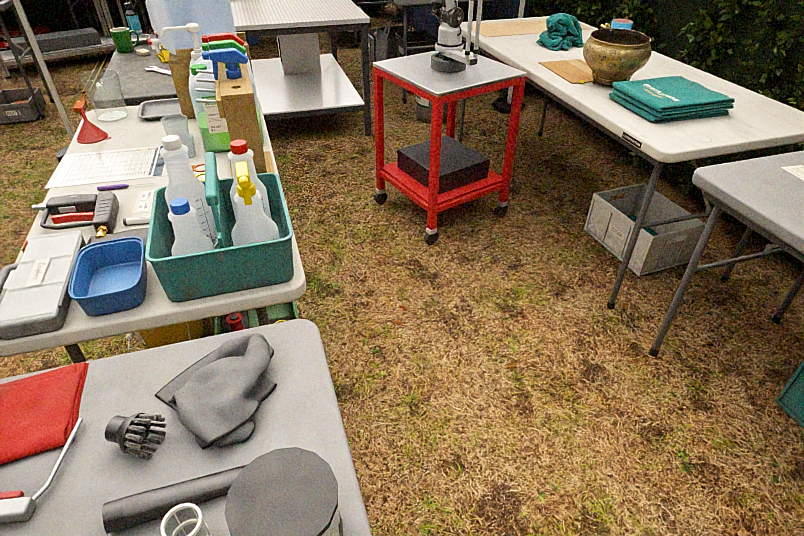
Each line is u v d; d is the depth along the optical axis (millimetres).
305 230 2562
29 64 4686
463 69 2246
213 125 1523
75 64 4706
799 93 2099
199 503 708
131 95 1971
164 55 2342
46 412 816
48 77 2897
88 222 1221
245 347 920
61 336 971
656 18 2811
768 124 1790
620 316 2084
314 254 2415
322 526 577
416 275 2292
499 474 1540
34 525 683
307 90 3526
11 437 780
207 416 769
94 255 1098
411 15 5182
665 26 2763
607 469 1558
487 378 1833
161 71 2176
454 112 2726
